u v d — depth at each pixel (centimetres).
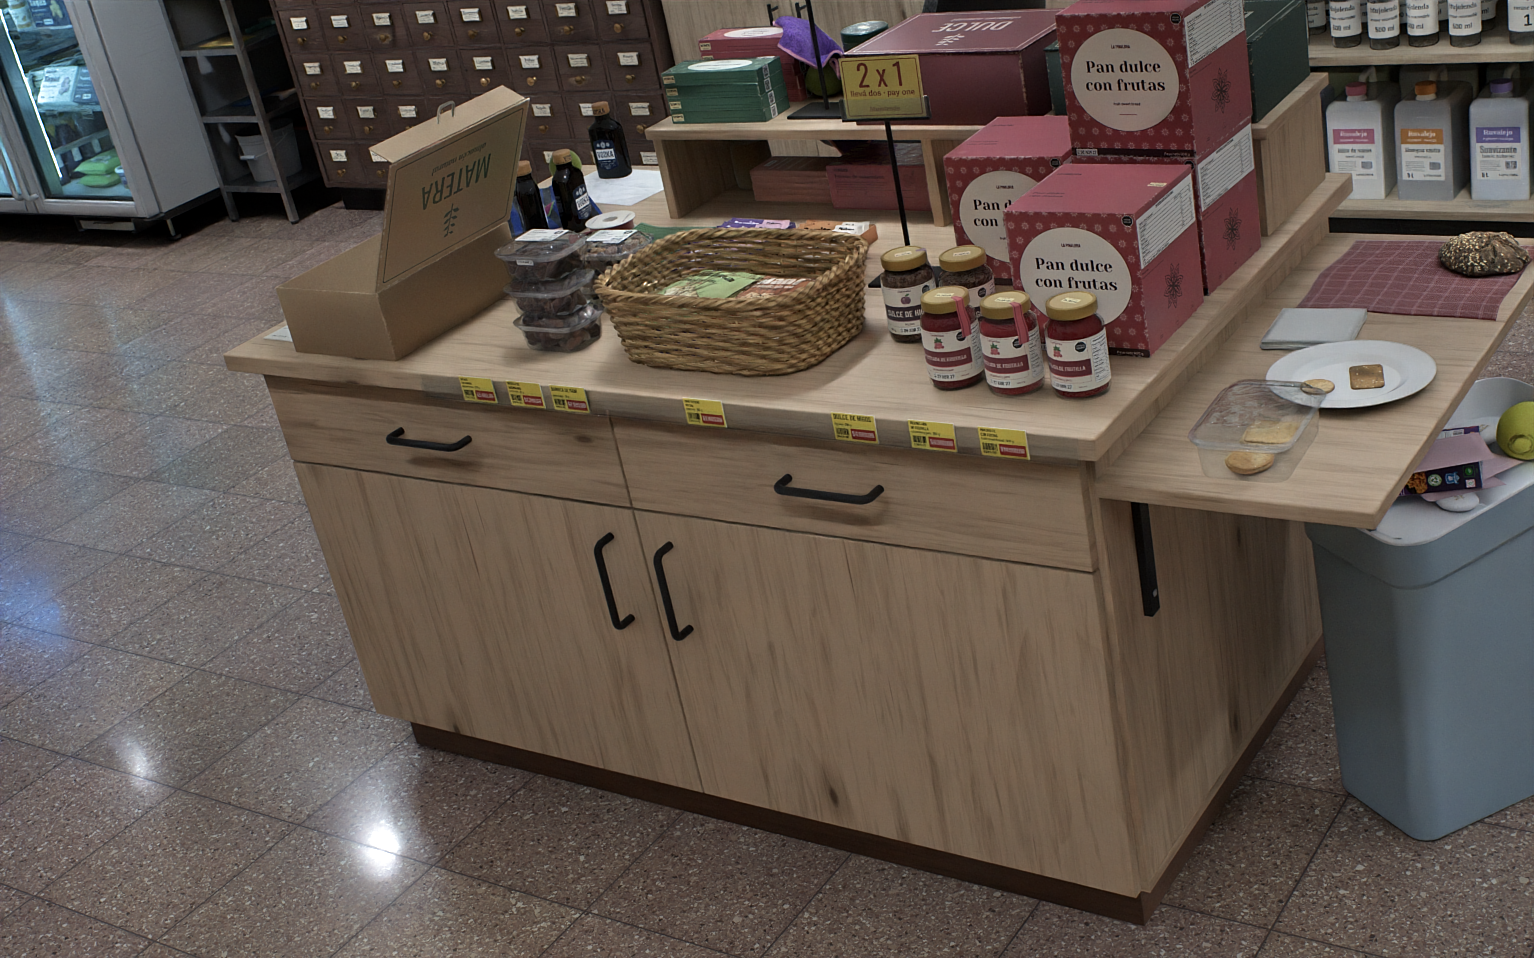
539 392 261.8
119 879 314.3
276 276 611.7
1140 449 227.9
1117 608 232.1
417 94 618.1
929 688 252.1
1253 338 251.0
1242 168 249.8
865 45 289.5
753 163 323.2
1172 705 249.9
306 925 293.2
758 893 279.7
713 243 272.4
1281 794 277.9
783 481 246.6
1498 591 247.6
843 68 261.8
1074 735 241.7
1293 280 266.3
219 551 425.9
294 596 398.1
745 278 263.8
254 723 352.9
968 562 237.9
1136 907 256.8
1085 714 239.0
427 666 314.1
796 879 281.0
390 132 633.2
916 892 273.2
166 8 649.0
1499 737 258.9
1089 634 232.6
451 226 283.9
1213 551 256.3
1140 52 235.8
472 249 291.9
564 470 272.1
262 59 692.0
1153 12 232.3
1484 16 432.2
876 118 262.3
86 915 306.7
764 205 317.0
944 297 231.0
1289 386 232.9
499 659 302.1
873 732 262.1
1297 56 266.4
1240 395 236.2
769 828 292.3
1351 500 207.4
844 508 245.3
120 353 569.3
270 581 406.9
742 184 326.0
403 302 281.2
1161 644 244.7
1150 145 241.0
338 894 299.0
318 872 305.5
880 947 263.9
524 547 285.3
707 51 316.7
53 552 442.8
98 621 404.8
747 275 266.2
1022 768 249.6
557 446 270.5
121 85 644.4
